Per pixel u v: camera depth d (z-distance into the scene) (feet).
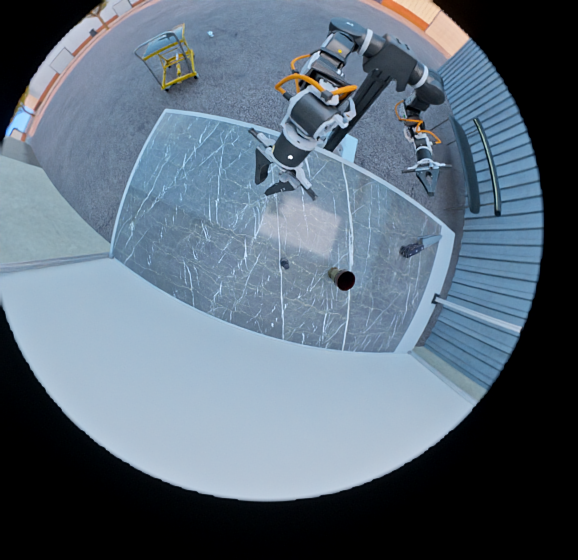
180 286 1.798
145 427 0.229
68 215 3.751
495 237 2.297
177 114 1.878
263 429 0.527
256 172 1.099
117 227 1.820
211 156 1.853
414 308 1.787
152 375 0.666
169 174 1.845
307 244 1.821
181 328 1.365
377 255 1.817
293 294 1.800
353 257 1.816
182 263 1.808
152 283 1.796
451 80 3.657
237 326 1.791
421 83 0.717
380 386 1.012
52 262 0.726
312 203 1.836
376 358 1.650
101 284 1.196
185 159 1.852
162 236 1.818
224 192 1.838
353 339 1.775
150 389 0.540
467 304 3.002
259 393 0.892
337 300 1.798
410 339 1.771
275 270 1.810
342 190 1.843
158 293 1.747
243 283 1.804
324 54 0.809
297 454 0.300
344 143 2.998
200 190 1.838
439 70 4.502
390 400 0.735
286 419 0.647
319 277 1.808
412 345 1.764
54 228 2.432
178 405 0.530
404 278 1.806
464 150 3.000
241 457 0.252
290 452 0.322
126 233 1.817
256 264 1.812
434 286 1.805
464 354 1.738
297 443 0.406
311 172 1.849
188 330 1.388
